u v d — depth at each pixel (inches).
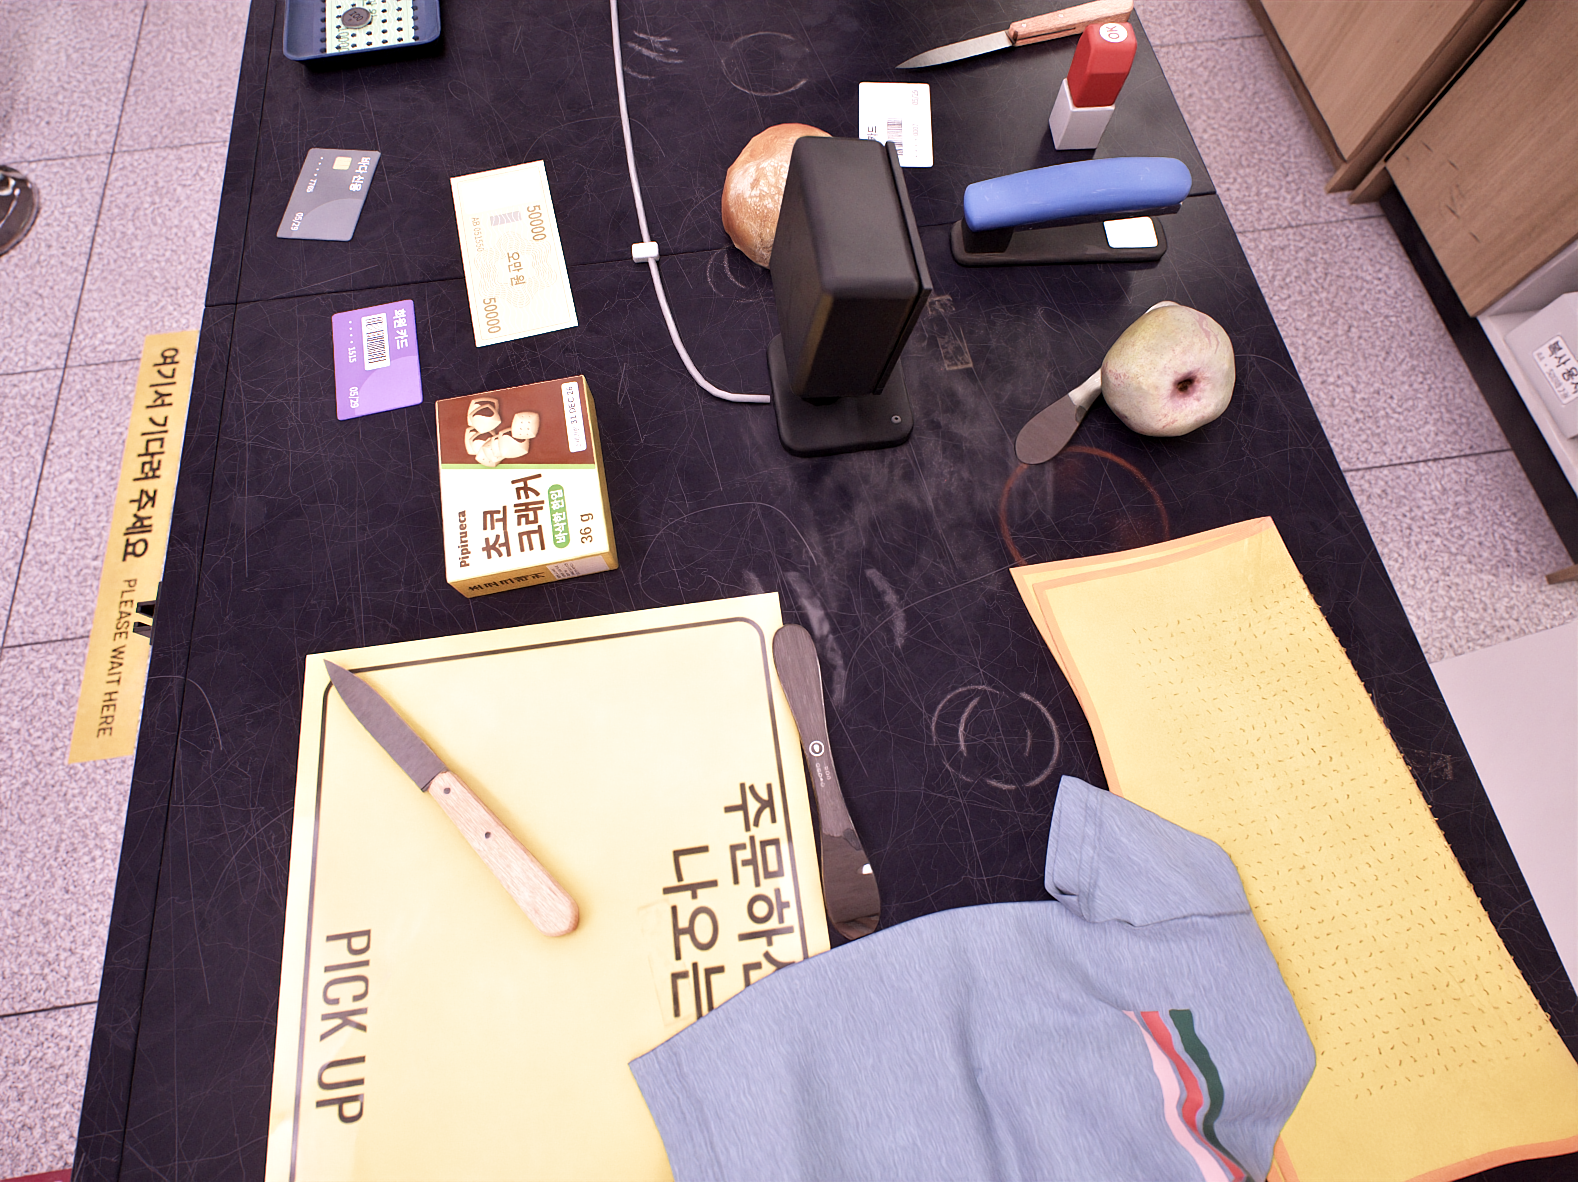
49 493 57.70
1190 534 17.79
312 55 22.55
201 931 14.88
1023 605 17.19
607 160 21.92
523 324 19.89
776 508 18.05
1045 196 18.75
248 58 23.41
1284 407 19.00
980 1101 13.62
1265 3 70.98
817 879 15.15
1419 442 59.06
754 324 19.90
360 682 16.29
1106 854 15.06
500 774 15.87
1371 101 61.39
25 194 66.94
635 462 18.48
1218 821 15.38
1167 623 16.81
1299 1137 13.51
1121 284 20.34
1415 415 59.91
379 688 16.51
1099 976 14.39
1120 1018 13.57
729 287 20.32
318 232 20.95
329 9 23.90
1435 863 15.14
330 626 17.04
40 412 60.19
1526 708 29.30
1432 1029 14.09
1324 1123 13.59
